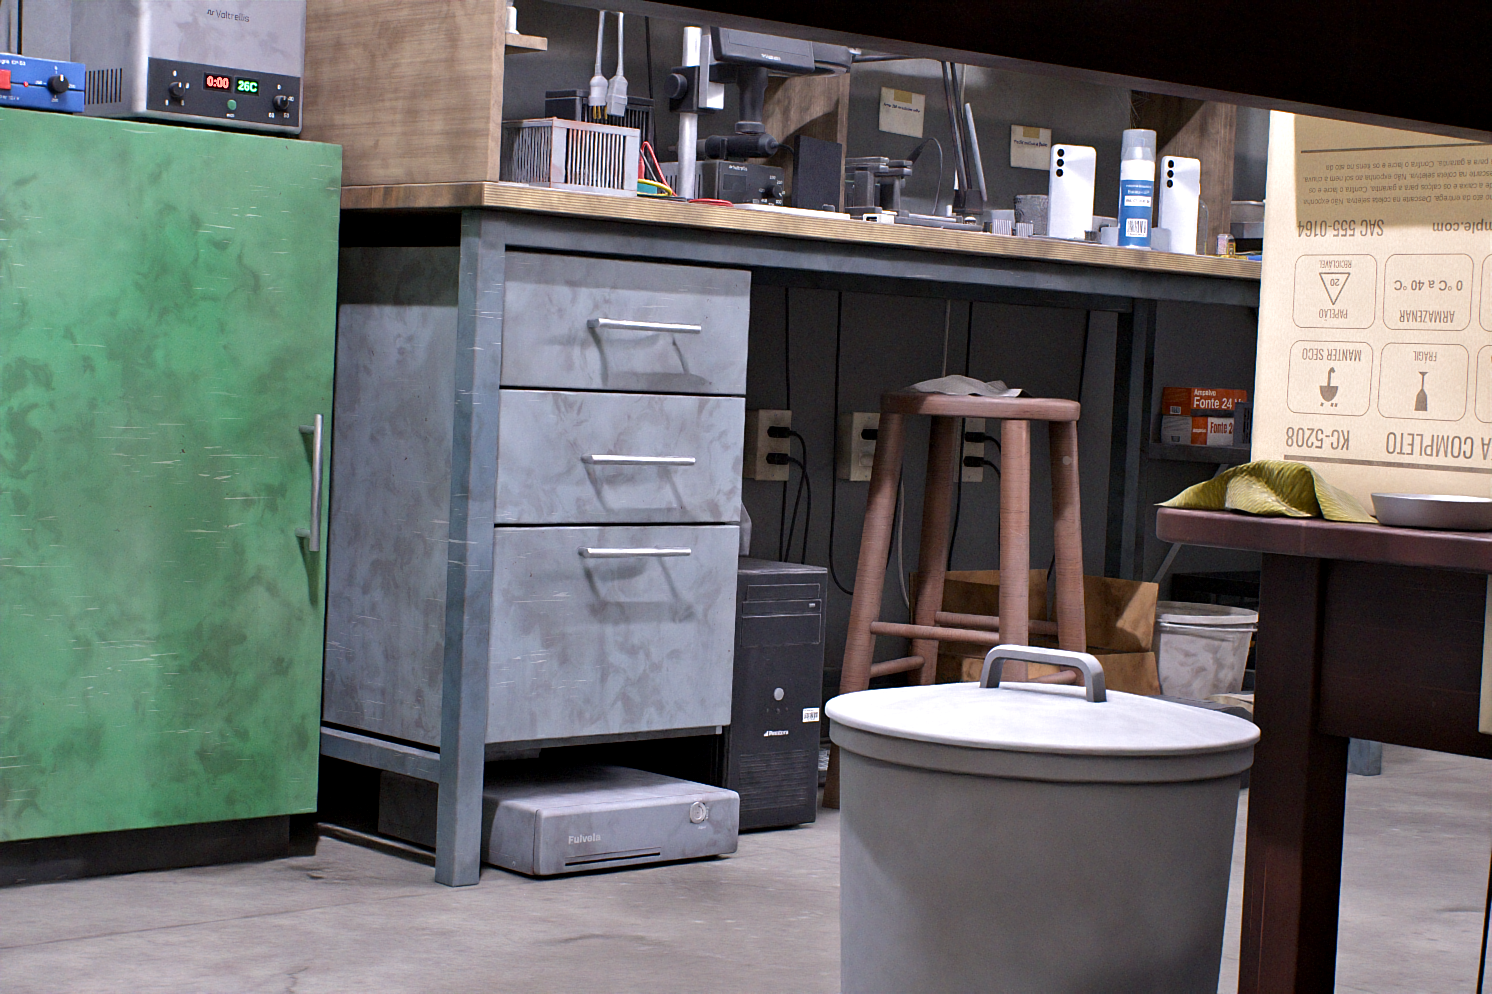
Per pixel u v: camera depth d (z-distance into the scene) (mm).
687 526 3430
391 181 3260
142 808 3141
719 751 3605
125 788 3124
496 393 3179
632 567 3370
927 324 4658
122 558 3100
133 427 3098
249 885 3144
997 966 1754
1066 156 4140
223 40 3172
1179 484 5171
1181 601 5047
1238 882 3456
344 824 3580
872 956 1816
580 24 4088
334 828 3546
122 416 3088
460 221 3467
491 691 3230
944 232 3644
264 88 3216
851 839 1840
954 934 1764
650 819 3353
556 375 3265
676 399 3401
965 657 4284
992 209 4752
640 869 3356
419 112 3217
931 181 4640
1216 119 4751
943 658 4319
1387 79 806
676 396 3401
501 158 3266
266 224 3201
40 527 3026
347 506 3432
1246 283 4170
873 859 1810
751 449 4363
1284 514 1958
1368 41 799
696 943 2939
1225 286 4135
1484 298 1939
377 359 3382
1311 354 2064
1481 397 1943
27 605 3022
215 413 3171
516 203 3142
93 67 3166
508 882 3234
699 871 3361
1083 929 1748
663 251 3349
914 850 1777
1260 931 2047
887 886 1798
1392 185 2003
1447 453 1964
